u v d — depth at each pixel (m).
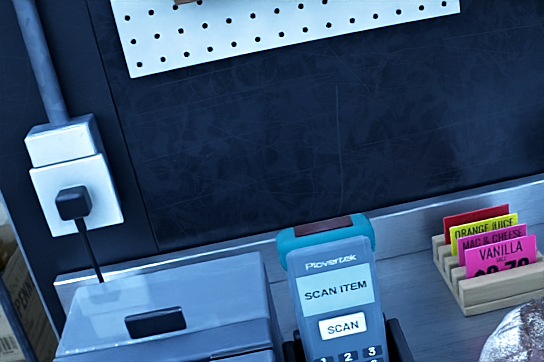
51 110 0.712
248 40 0.710
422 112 0.784
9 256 1.769
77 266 0.816
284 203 0.811
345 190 0.813
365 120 0.781
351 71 0.756
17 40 0.702
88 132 0.707
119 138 0.758
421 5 0.713
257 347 0.527
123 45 0.697
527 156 0.821
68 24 0.701
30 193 0.772
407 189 0.821
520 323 0.516
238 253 0.802
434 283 0.761
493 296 0.688
